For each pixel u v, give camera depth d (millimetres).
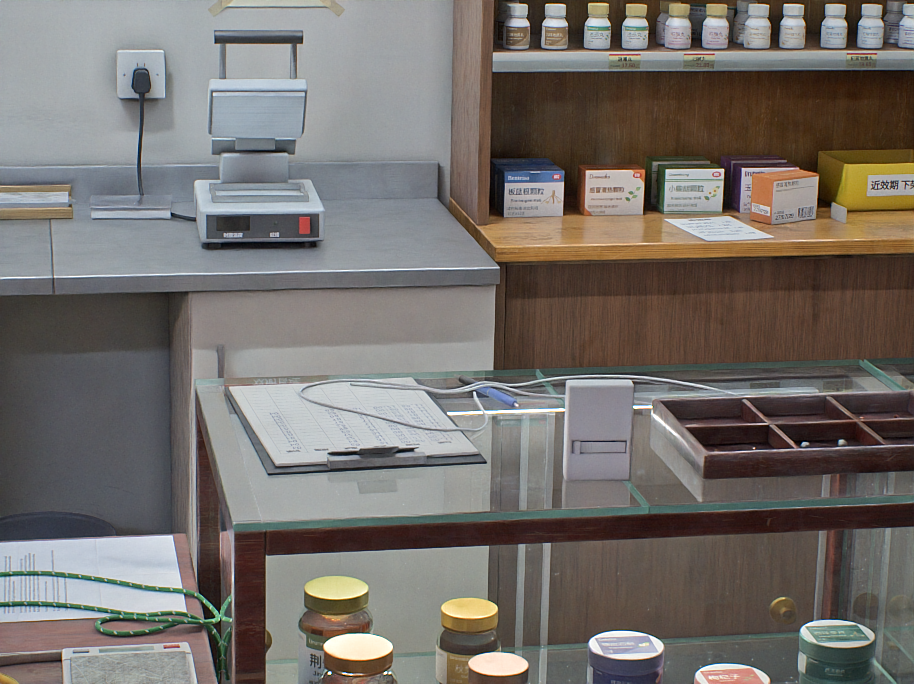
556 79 4233
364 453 2255
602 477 2226
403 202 4200
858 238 3972
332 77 4167
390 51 4175
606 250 3887
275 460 2249
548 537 2147
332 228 3959
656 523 2165
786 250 3949
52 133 4097
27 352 4176
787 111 4334
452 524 2126
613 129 4279
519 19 3960
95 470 4259
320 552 2108
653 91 4274
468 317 3726
